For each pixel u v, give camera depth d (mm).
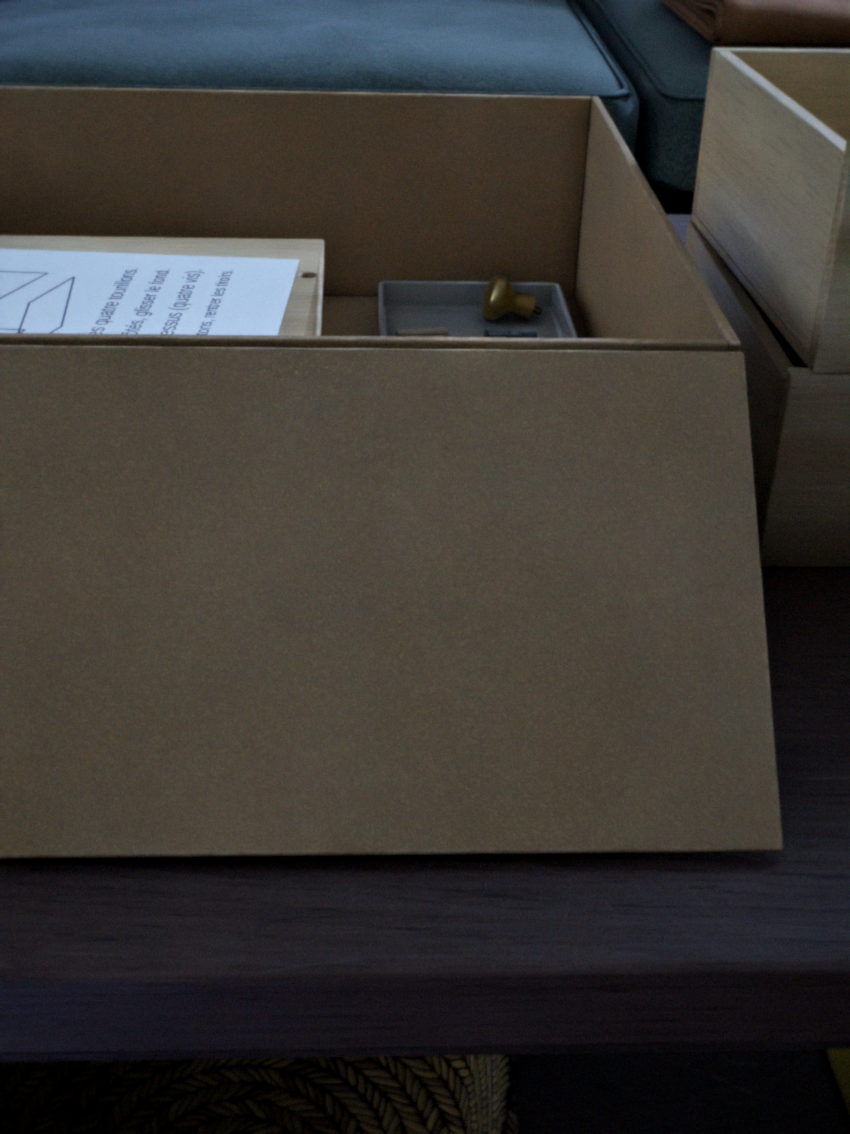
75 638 403
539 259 733
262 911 377
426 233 723
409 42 1317
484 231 724
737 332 558
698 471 426
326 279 733
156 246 624
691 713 406
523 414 428
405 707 402
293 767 396
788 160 511
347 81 1274
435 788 396
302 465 420
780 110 519
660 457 426
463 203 716
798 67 605
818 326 484
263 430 422
